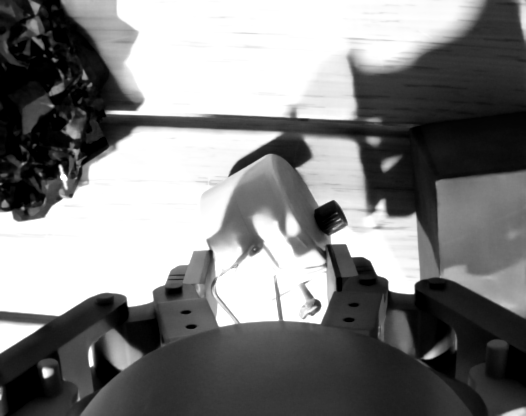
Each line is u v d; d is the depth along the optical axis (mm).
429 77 244
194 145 261
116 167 267
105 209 275
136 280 288
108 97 255
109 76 252
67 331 167
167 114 1019
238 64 247
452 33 237
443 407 91
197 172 266
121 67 250
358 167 261
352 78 246
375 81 246
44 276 290
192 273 209
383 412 80
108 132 261
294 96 251
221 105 254
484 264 217
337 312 158
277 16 239
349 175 262
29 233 282
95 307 183
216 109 255
